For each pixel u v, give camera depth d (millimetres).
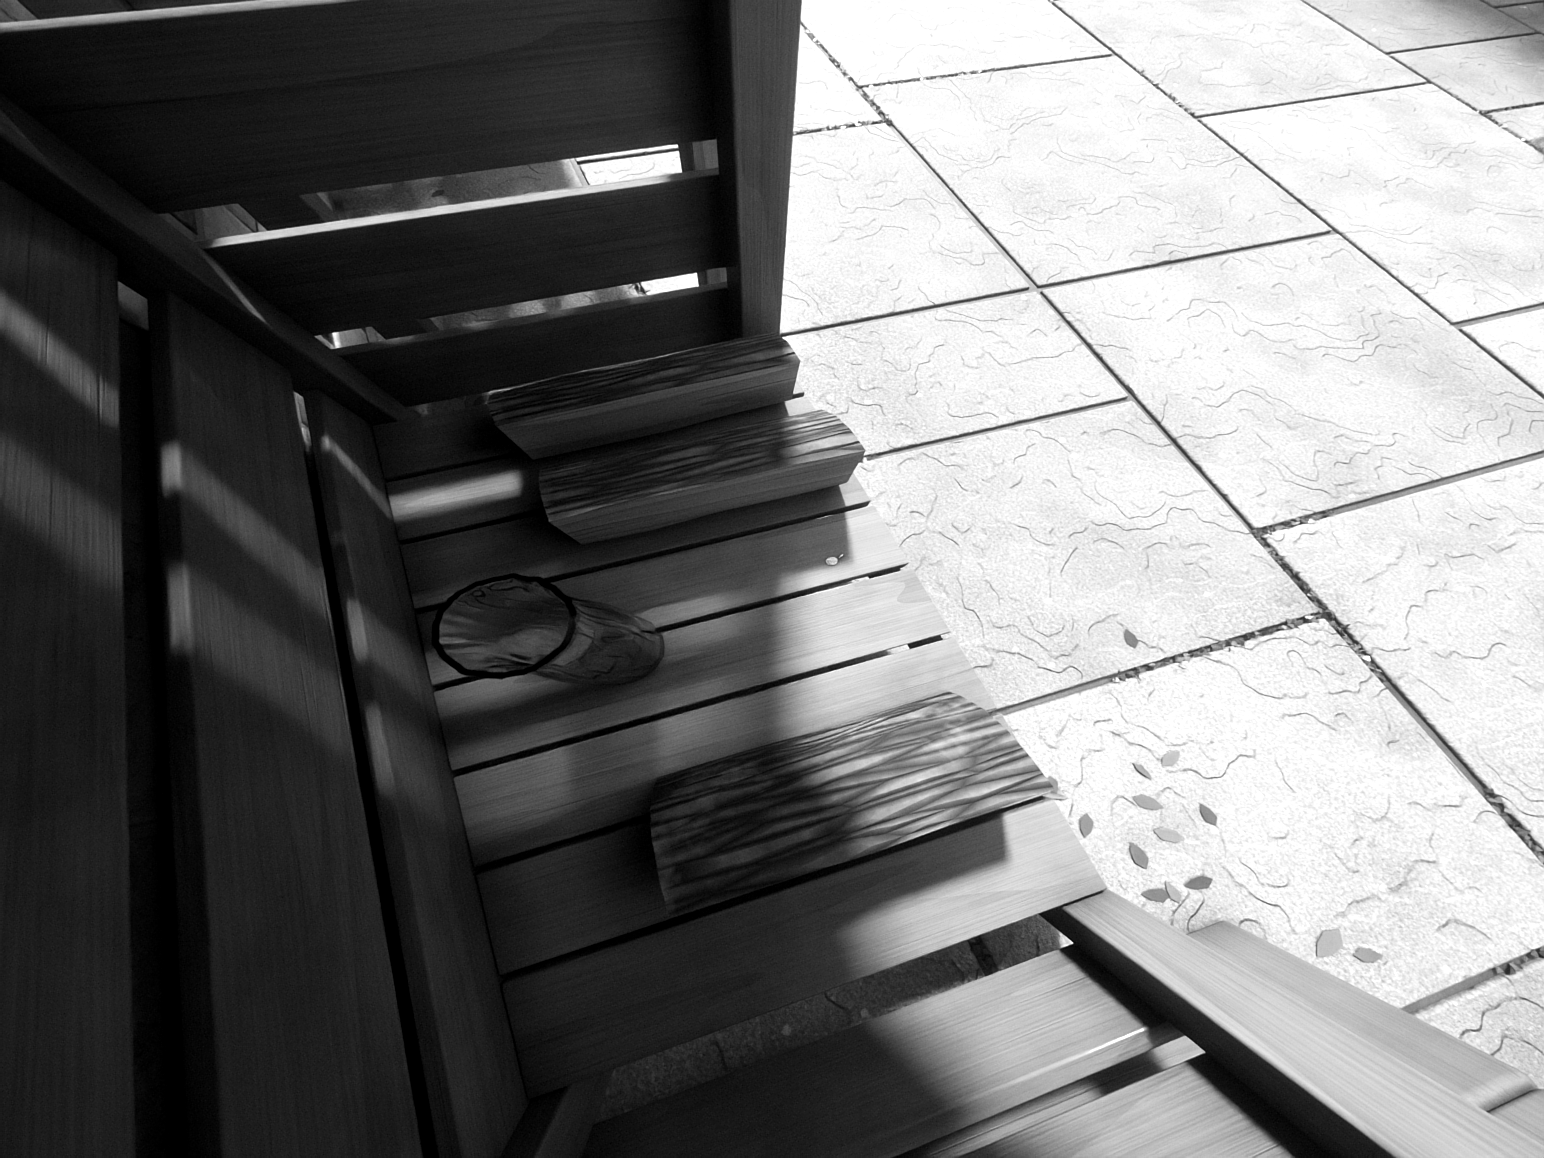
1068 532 628
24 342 236
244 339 382
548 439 445
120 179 299
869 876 374
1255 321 772
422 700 397
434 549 458
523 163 349
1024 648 571
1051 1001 336
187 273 327
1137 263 812
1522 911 490
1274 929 478
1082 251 818
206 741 236
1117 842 502
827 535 475
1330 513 650
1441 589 615
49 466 224
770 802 327
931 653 437
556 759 396
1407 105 1006
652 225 419
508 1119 304
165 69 262
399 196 815
